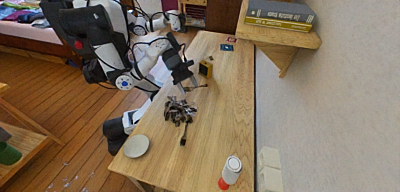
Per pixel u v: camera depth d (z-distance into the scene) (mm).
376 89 219
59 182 1267
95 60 924
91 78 912
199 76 1133
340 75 294
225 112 893
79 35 620
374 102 218
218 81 1097
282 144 480
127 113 1388
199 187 610
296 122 423
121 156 690
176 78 702
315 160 315
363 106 234
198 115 871
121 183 1276
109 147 1324
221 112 892
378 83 218
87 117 1746
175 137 766
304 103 402
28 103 1868
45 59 2505
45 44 2116
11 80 2162
